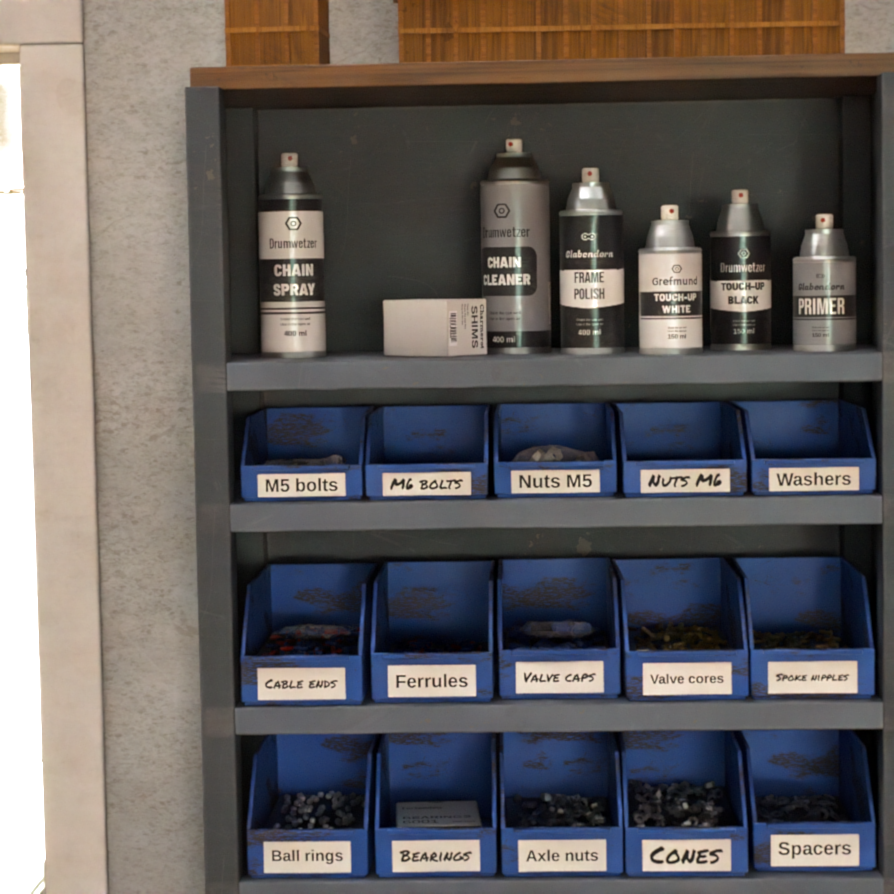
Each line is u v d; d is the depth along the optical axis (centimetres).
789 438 208.7
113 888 221.9
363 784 212.6
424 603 211.4
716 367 188.0
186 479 218.5
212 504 190.3
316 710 191.5
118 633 219.9
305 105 210.7
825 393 213.7
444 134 213.1
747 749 197.8
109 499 218.9
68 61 214.6
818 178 212.1
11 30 214.6
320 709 191.5
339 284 214.6
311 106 212.1
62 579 218.5
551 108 212.6
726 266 198.7
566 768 211.7
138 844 221.5
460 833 192.2
